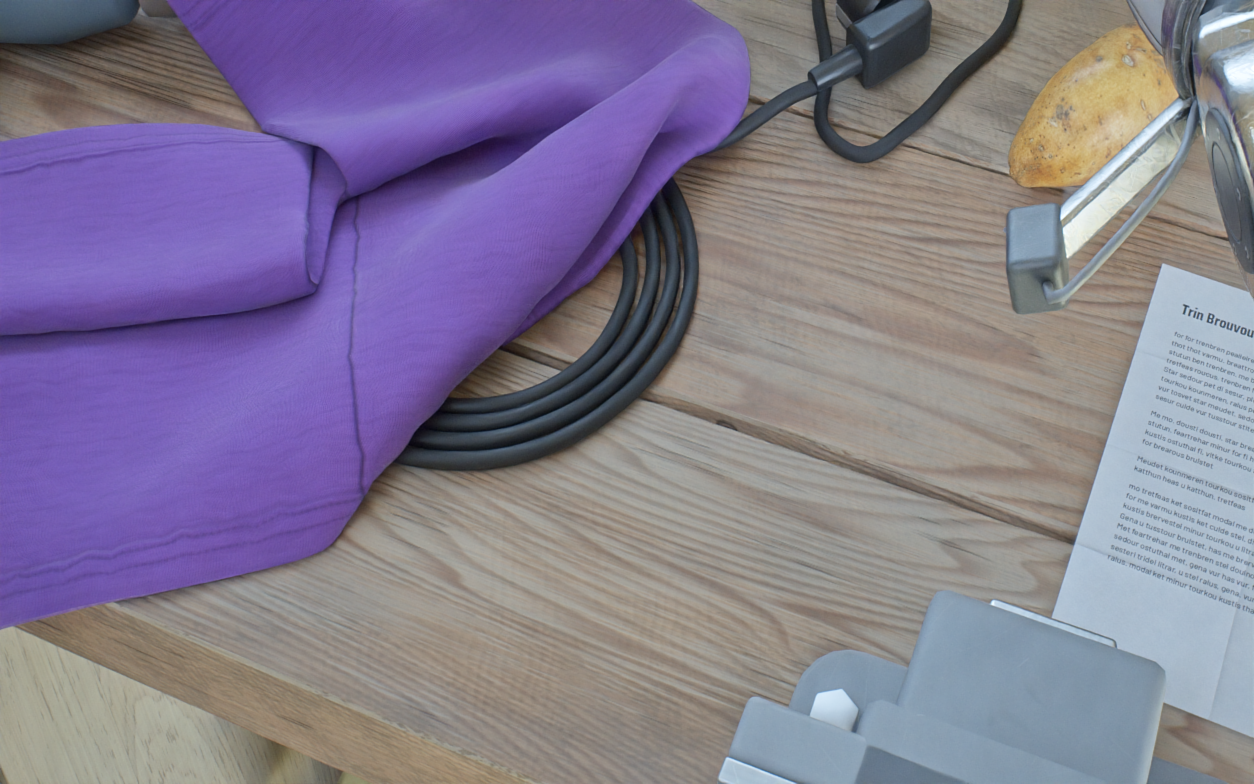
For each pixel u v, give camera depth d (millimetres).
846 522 727
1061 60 894
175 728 1142
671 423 758
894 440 752
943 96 870
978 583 709
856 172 847
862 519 728
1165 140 598
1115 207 595
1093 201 590
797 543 721
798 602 704
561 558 717
